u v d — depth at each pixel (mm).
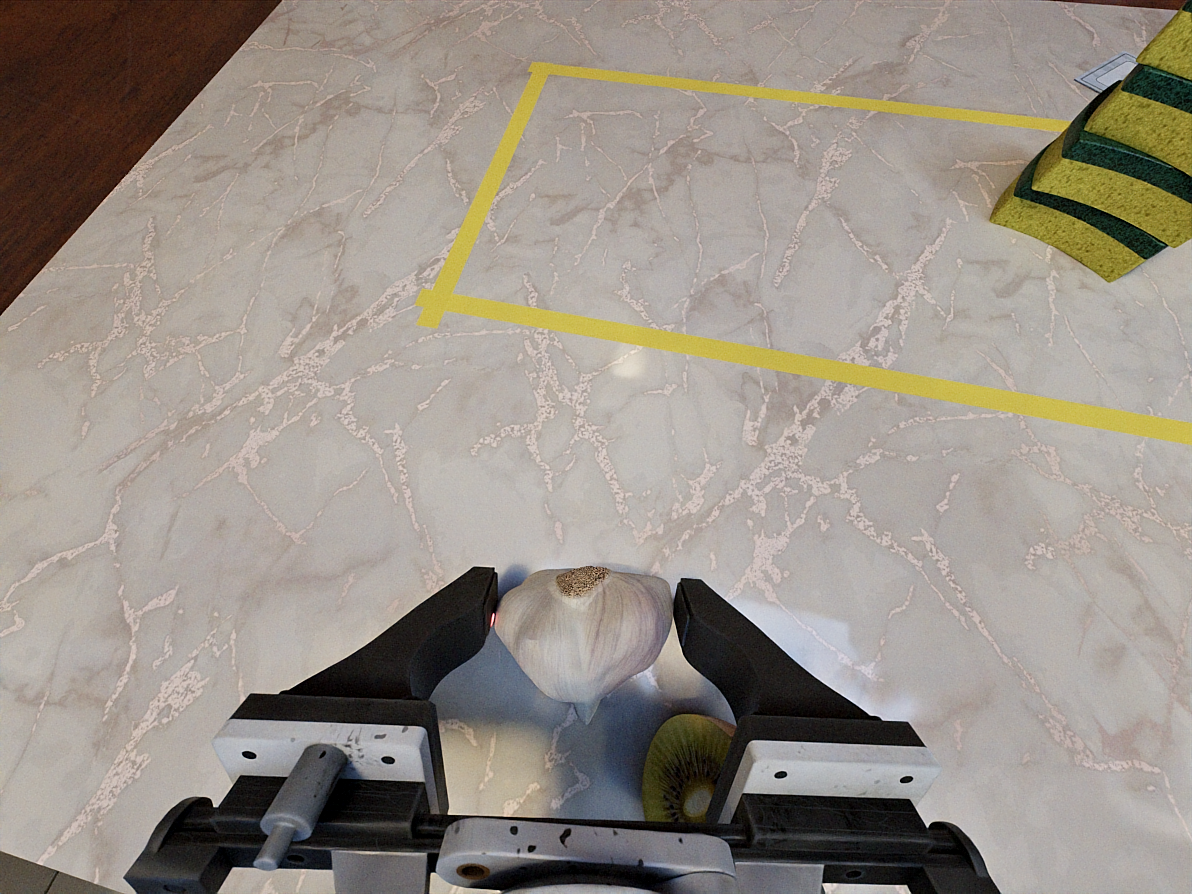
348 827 84
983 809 164
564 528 208
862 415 226
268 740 84
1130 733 171
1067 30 348
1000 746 171
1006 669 181
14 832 169
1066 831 161
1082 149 223
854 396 230
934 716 175
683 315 253
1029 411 224
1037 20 354
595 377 239
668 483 215
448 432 229
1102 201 235
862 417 226
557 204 290
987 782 167
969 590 193
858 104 320
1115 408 224
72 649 193
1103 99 232
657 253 271
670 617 156
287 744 85
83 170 290
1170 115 203
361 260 276
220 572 204
